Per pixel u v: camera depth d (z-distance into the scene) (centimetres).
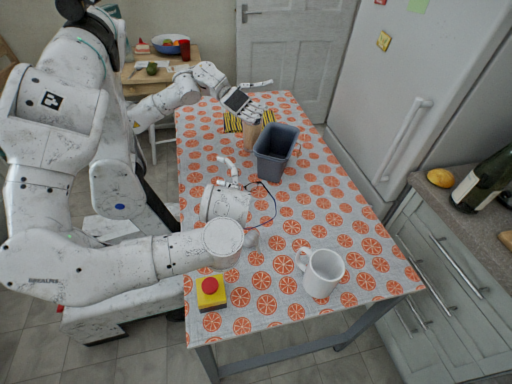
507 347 67.6
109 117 68.1
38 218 39.7
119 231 121.7
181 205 87.9
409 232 96.6
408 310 101.4
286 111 134.0
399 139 80.5
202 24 198.6
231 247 45.8
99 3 176.2
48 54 45.8
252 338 129.4
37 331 127.4
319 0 189.5
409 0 76.7
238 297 67.5
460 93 68.0
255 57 209.5
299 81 231.7
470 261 75.1
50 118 43.8
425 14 72.3
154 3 182.9
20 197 39.3
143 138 239.0
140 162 95.8
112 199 81.0
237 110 87.4
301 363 123.0
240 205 50.8
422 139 78.9
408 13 77.7
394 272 74.3
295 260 72.0
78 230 48.2
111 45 61.2
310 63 221.9
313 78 232.3
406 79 81.6
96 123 45.3
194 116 126.9
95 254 39.9
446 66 68.4
